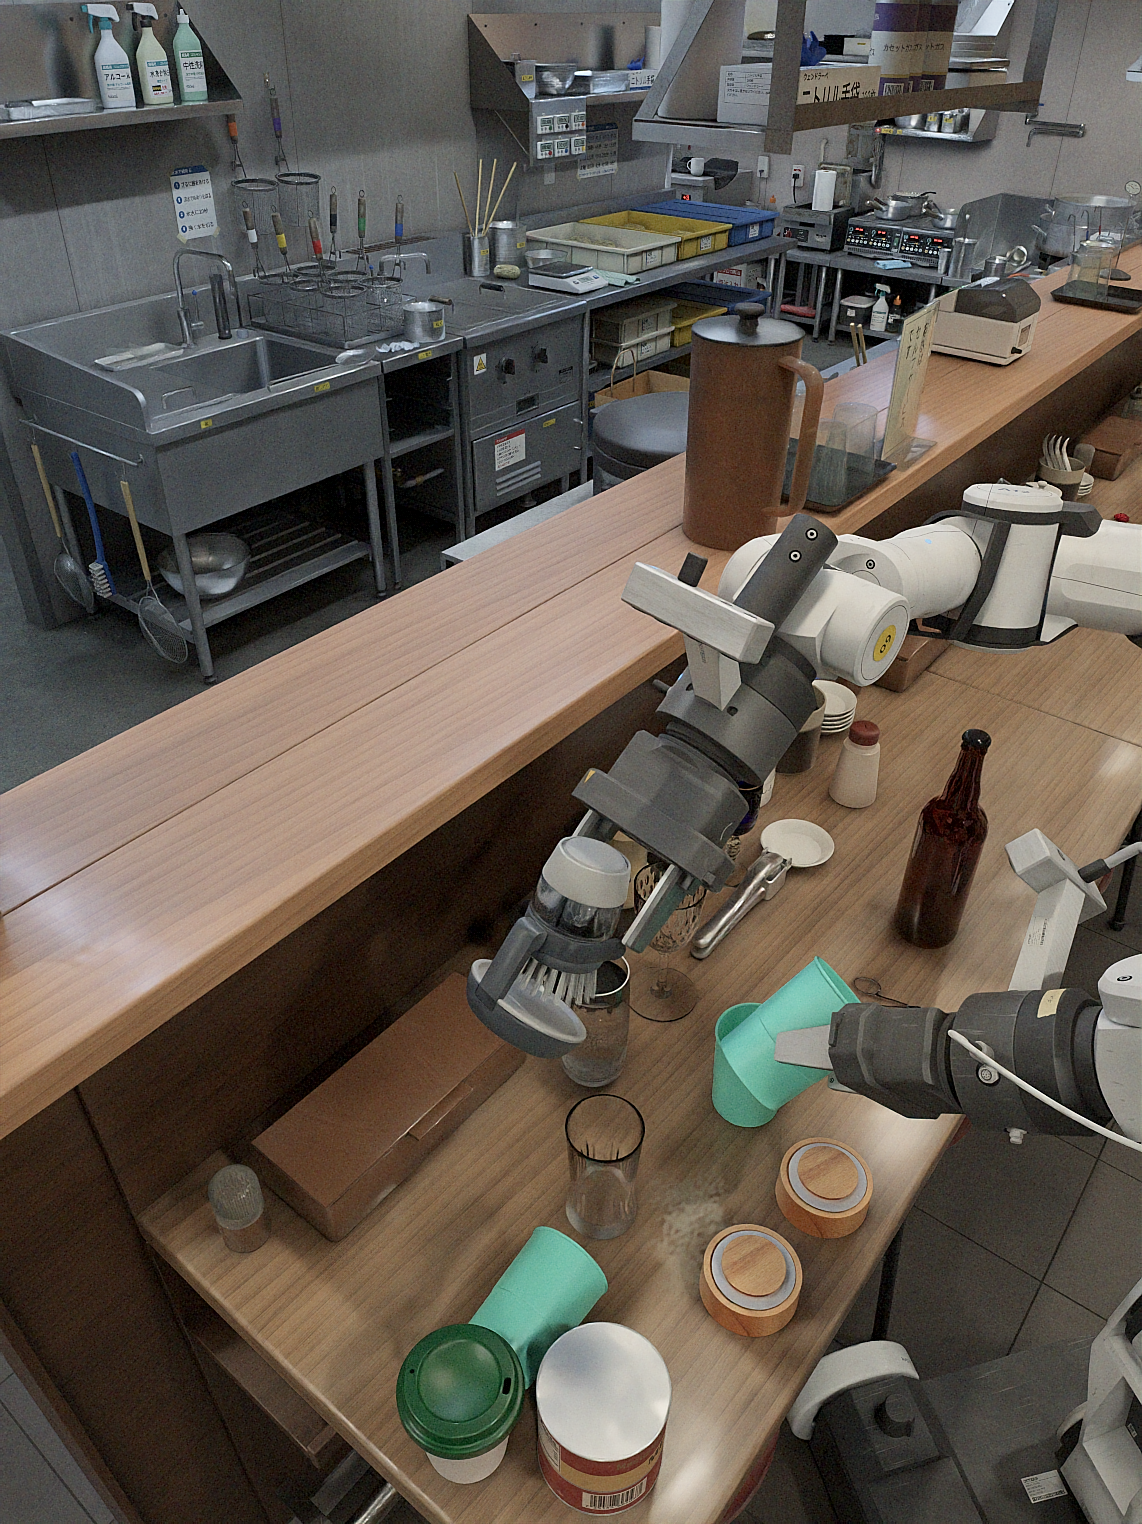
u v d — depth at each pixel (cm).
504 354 373.8
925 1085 67.9
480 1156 99.8
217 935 72.2
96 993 67.9
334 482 431.4
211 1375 112.8
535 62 429.6
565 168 466.7
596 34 450.0
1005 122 589.8
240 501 309.7
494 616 108.4
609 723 128.7
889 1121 102.8
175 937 72.0
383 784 85.8
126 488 291.2
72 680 330.5
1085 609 86.8
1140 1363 112.6
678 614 62.5
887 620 69.9
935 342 185.6
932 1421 141.1
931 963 119.5
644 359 455.2
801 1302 88.4
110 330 329.3
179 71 306.0
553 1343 76.0
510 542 122.6
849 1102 104.6
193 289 347.3
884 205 614.2
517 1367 75.0
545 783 122.2
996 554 85.2
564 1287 82.8
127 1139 89.8
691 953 120.8
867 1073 69.5
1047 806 142.4
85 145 306.9
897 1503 133.3
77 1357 96.7
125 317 331.5
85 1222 91.1
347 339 347.1
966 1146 198.1
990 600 87.5
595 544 122.2
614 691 100.7
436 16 384.3
